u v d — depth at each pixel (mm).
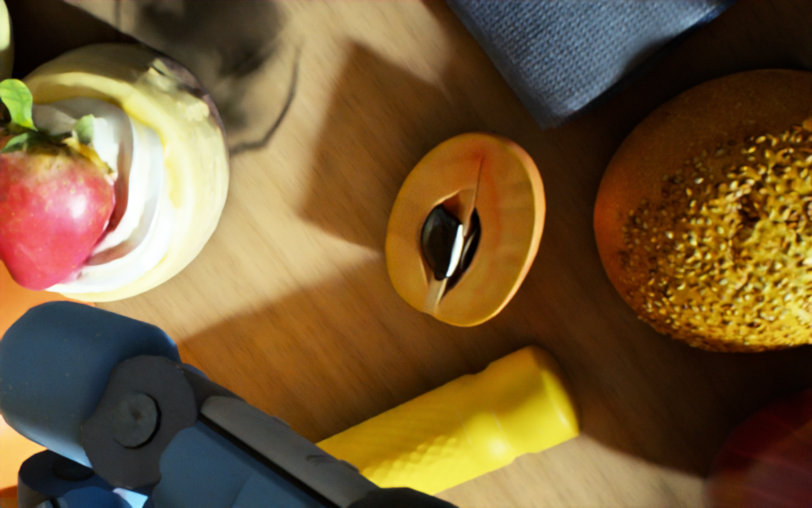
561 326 320
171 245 314
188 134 306
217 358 368
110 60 311
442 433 317
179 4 320
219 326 362
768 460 274
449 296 305
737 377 307
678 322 280
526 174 280
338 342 348
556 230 308
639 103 286
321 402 360
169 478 101
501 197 286
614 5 268
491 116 301
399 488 92
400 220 309
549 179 303
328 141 321
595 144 295
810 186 250
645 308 285
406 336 339
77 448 111
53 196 291
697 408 315
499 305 295
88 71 304
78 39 337
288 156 328
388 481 327
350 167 322
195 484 98
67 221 296
